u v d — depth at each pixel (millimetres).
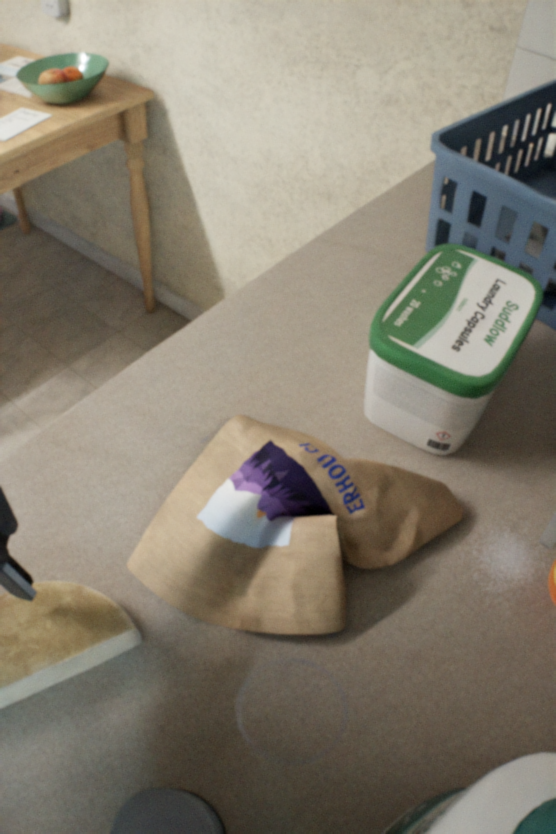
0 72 1537
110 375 1821
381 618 447
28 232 2273
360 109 1158
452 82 1003
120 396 575
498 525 503
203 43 1294
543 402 595
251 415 567
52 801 351
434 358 476
